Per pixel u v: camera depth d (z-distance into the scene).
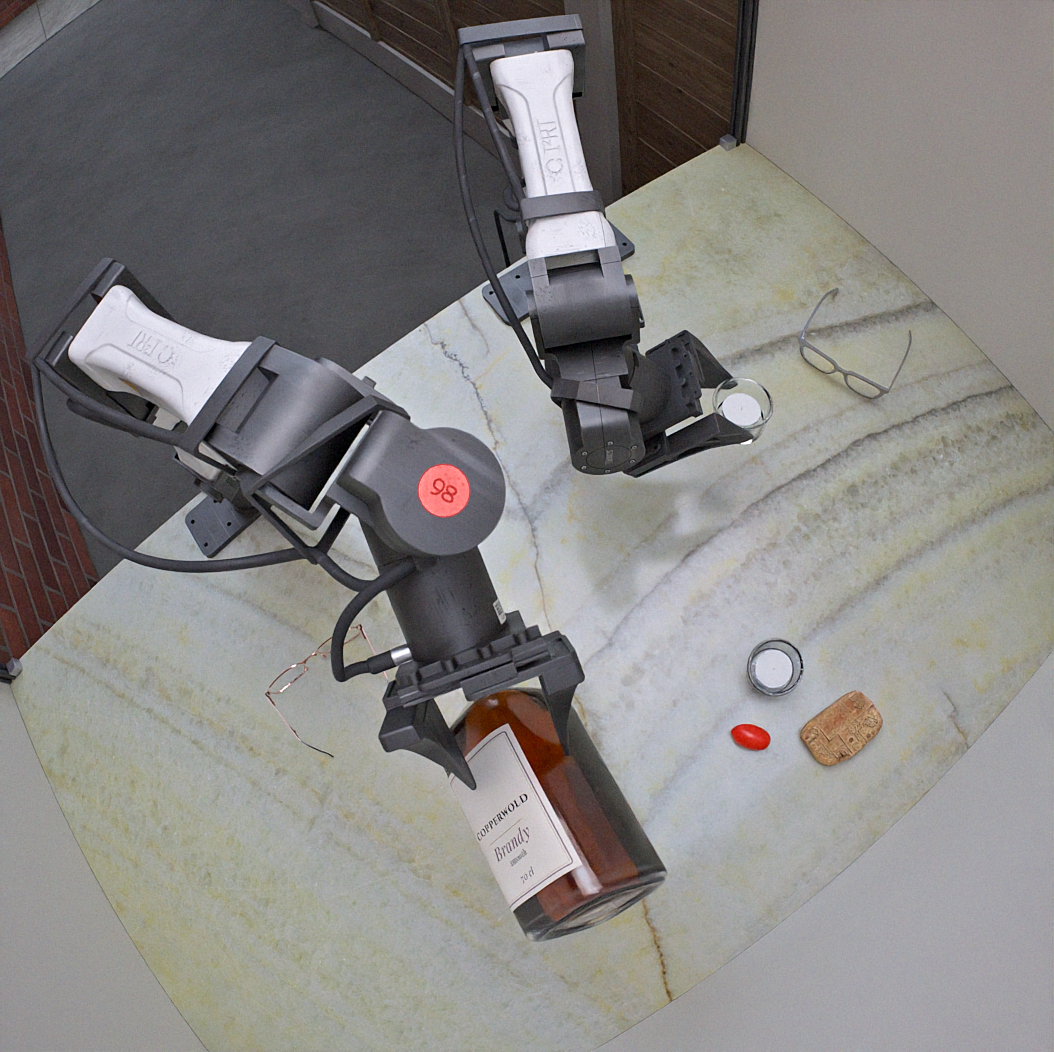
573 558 0.850
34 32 3.123
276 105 2.258
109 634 0.881
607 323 0.551
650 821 0.753
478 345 0.946
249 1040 0.700
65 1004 0.540
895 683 0.766
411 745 0.413
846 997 0.420
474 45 0.515
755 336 0.912
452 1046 0.688
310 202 2.057
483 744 0.494
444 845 0.766
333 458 0.405
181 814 0.800
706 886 0.724
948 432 0.847
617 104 1.303
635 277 0.956
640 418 0.677
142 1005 0.662
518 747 0.482
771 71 0.847
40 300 2.122
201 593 0.884
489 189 1.988
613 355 0.584
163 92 2.433
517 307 0.946
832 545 0.822
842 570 0.812
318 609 0.862
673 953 0.704
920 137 0.713
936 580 0.795
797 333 0.908
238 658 0.854
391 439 0.339
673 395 0.672
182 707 0.842
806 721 0.767
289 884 0.764
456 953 0.726
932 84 0.632
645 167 1.429
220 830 0.790
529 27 0.507
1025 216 0.651
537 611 0.836
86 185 2.298
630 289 0.550
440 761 0.446
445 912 0.742
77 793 0.818
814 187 0.963
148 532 1.774
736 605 0.814
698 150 1.226
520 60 0.518
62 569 1.556
